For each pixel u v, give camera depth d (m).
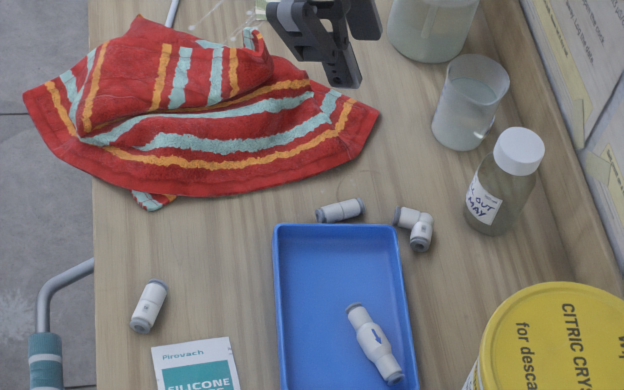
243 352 0.755
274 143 0.871
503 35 0.965
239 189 0.838
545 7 0.893
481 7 1.021
